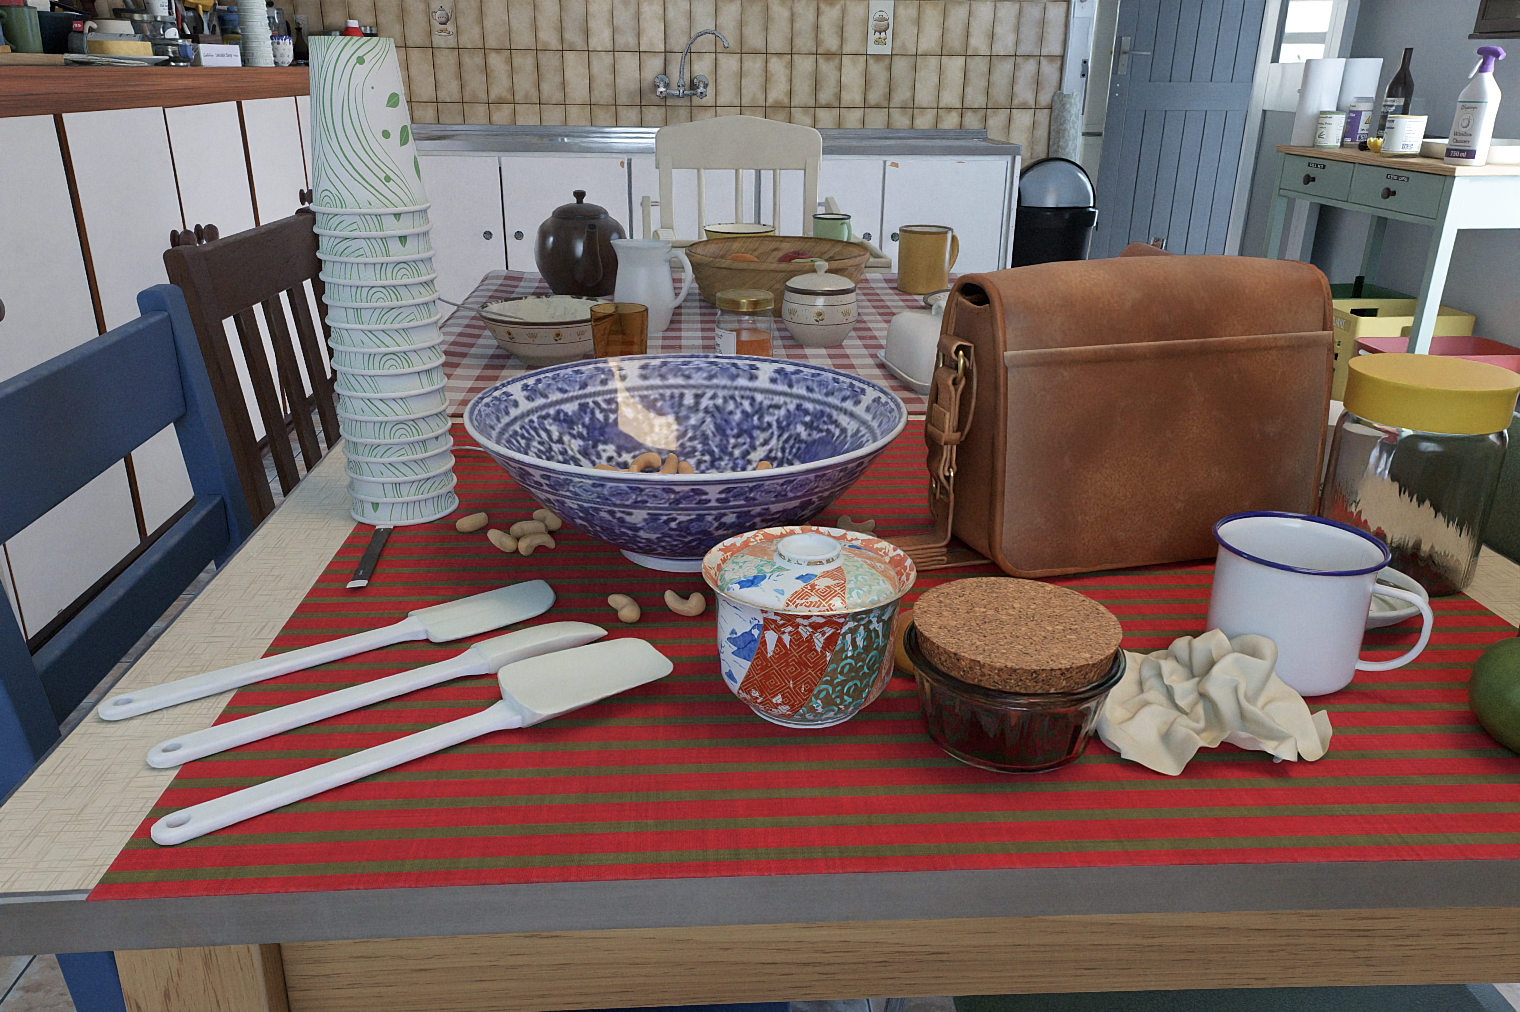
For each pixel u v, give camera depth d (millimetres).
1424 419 722
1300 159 3705
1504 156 3014
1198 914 611
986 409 740
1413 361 775
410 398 829
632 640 655
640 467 867
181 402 939
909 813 533
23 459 712
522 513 883
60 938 487
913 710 618
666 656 672
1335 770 572
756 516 698
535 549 818
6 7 2457
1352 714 622
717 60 4576
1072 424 738
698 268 1601
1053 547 761
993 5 4566
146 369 878
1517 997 1453
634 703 622
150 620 839
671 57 4562
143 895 478
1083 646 547
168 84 2613
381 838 512
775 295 1552
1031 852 508
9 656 663
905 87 4654
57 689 714
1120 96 5720
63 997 1424
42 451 733
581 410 883
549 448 841
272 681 641
